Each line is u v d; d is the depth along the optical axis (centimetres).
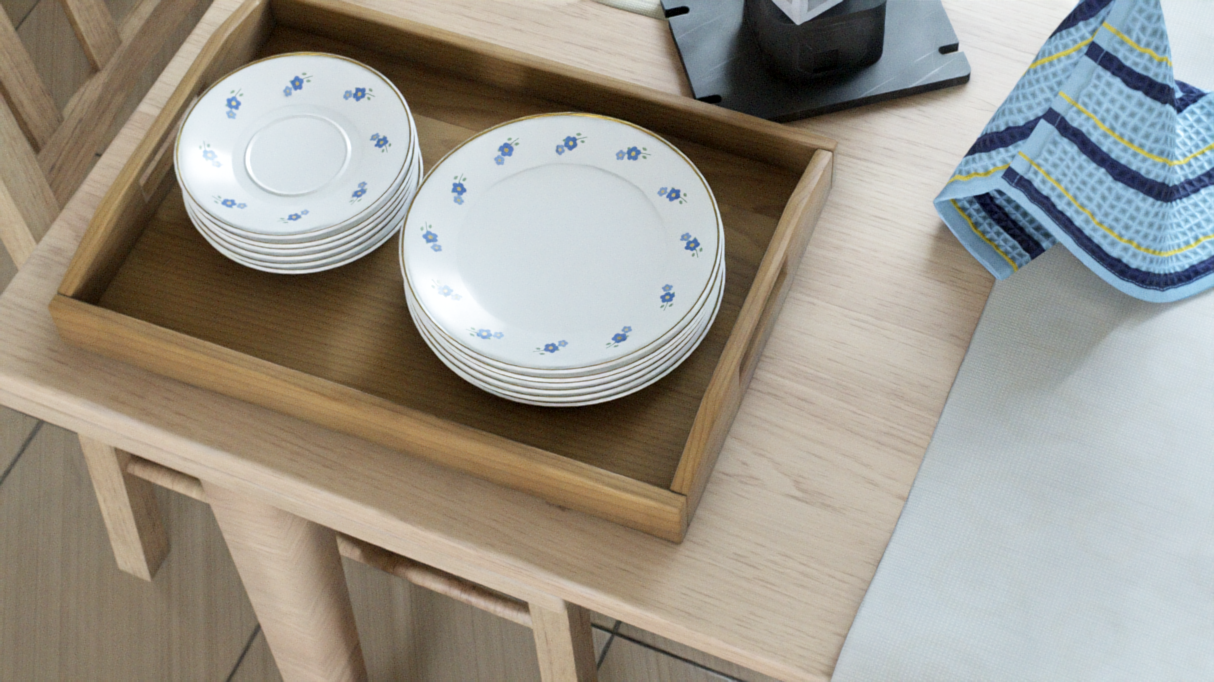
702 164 143.5
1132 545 127.7
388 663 205.2
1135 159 131.7
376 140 138.9
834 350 136.0
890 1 151.7
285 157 138.6
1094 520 128.7
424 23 146.8
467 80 147.8
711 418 127.1
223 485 135.0
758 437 132.4
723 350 129.7
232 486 134.6
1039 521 128.7
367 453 131.8
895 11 151.2
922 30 150.2
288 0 148.4
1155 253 135.6
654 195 136.3
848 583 126.6
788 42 144.3
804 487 130.4
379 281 138.1
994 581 126.2
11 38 161.6
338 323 136.3
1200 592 125.9
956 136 146.0
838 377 134.9
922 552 127.4
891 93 147.2
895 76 147.8
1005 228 140.7
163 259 139.2
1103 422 132.6
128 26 175.2
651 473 129.9
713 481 130.6
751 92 147.0
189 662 205.3
